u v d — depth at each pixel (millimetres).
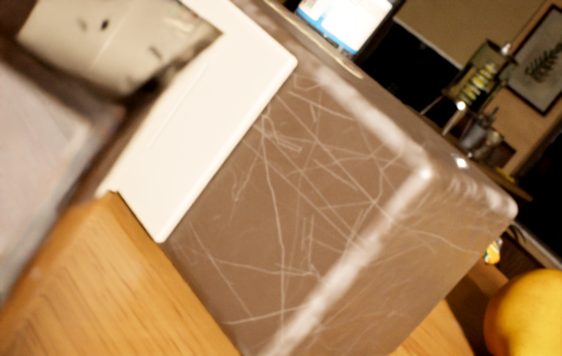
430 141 198
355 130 175
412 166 165
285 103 188
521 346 294
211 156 195
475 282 473
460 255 218
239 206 192
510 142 4495
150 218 204
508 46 2846
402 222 168
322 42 259
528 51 4504
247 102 191
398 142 169
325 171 178
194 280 197
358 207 171
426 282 214
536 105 4420
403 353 269
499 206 213
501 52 2803
